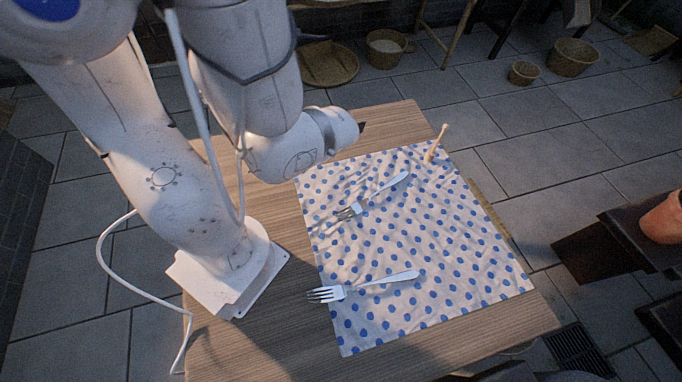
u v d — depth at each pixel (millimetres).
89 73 238
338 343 433
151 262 1187
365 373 414
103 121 268
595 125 1757
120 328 1053
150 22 1631
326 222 540
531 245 1307
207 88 238
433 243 527
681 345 1045
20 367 977
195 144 628
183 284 398
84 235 1236
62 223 1261
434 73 1964
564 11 1865
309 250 510
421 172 613
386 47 1945
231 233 328
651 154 1648
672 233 842
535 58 2118
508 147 1626
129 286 403
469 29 2208
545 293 1193
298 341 432
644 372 1054
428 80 1920
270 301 461
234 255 365
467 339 444
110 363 994
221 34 173
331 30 2022
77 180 1382
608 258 1074
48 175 1364
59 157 1453
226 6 161
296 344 430
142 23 1622
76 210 1297
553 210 1413
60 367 982
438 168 621
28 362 985
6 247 1087
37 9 106
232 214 199
